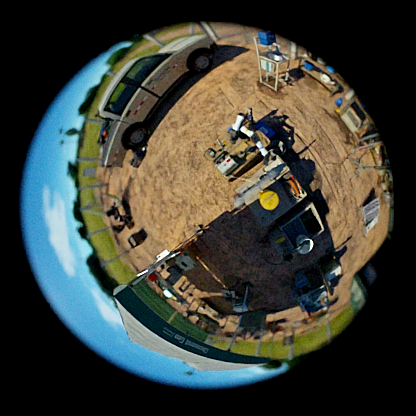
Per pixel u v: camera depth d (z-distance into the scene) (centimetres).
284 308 202.1
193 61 100.5
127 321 61.7
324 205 133.5
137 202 360.2
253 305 250.9
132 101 135.7
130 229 443.4
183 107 207.2
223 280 272.8
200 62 110.6
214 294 306.8
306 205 129.5
